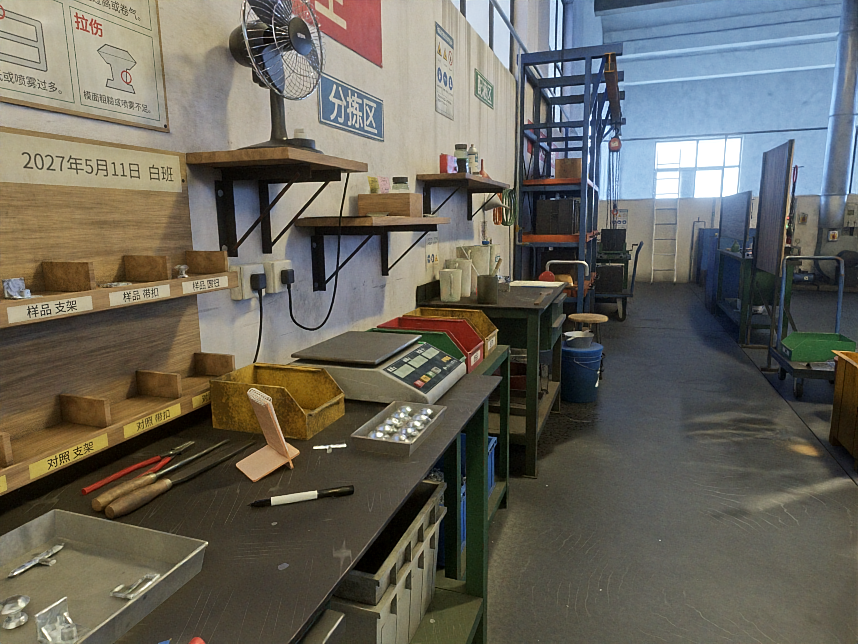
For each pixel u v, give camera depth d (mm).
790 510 2329
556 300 3059
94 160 1011
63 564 684
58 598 623
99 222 1026
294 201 1666
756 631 1656
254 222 1350
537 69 5235
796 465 2746
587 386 3667
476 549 1494
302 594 624
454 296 2669
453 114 3068
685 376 4286
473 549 1497
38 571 671
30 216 909
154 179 1138
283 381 1234
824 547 2070
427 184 2700
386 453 995
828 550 2051
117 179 1057
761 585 1860
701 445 2993
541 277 4345
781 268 4240
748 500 2412
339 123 1890
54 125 970
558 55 4471
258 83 1341
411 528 1267
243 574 661
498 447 2992
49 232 939
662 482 2581
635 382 4143
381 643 1161
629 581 1884
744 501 2404
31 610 604
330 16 1805
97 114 1040
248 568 672
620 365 4623
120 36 1079
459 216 3279
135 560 690
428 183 2697
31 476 812
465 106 3292
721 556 2018
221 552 705
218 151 1220
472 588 1517
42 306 815
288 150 1164
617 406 3622
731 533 2163
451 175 2534
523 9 4969
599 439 3087
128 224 1085
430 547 1428
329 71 1822
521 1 4964
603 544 2097
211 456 993
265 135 1521
